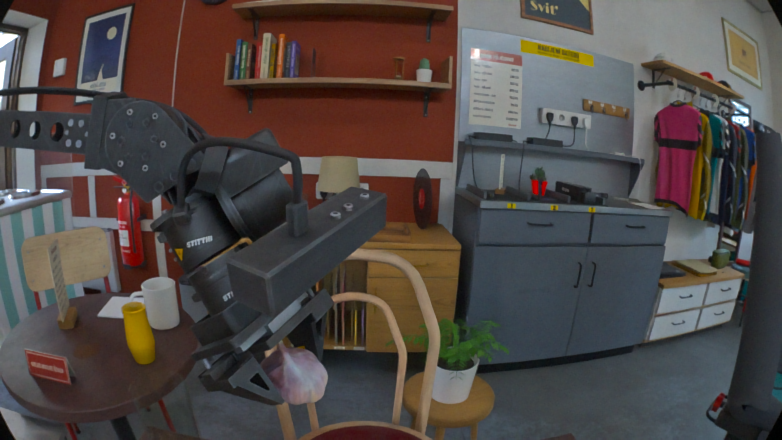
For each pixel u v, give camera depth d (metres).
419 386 1.239
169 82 1.862
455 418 1.067
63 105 1.796
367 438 0.797
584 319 1.830
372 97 1.977
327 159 1.817
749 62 2.046
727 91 1.861
